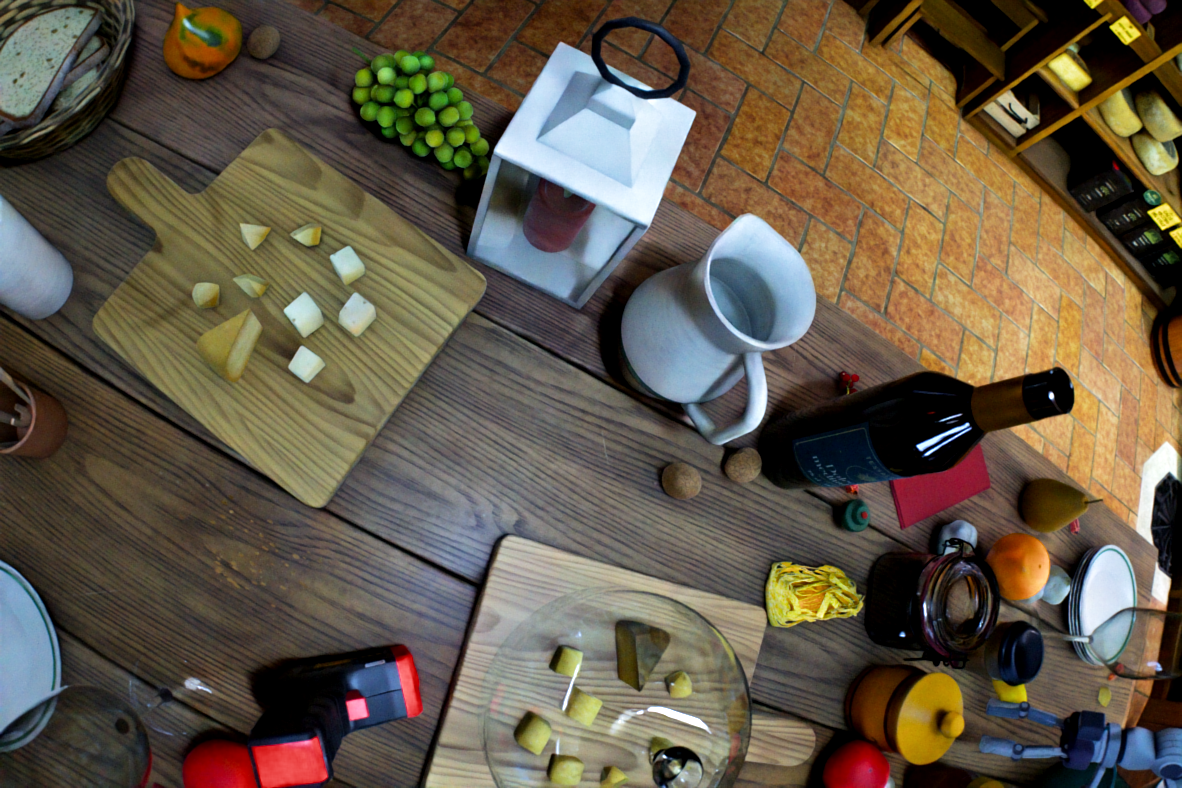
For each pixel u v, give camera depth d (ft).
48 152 1.432
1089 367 6.301
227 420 1.446
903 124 6.101
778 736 1.671
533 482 1.707
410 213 1.764
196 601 1.395
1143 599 2.399
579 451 1.760
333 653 1.469
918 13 5.731
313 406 1.516
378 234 1.651
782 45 5.818
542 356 1.787
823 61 5.946
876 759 1.607
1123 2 4.362
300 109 1.732
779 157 5.438
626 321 1.605
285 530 1.499
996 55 5.875
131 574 1.357
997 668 1.681
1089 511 2.359
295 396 1.507
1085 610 2.150
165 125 1.601
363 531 1.563
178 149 1.602
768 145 5.430
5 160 1.428
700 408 1.624
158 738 1.286
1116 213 6.459
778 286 1.442
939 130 6.285
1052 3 5.404
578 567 1.620
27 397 1.252
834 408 1.584
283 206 1.591
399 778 1.441
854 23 6.287
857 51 6.172
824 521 1.936
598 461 1.770
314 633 1.466
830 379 2.052
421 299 1.649
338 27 1.822
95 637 1.293
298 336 1.538
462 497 1.645
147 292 1.442
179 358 1.438
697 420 1.592
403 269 1.652
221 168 1.629
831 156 5.641
